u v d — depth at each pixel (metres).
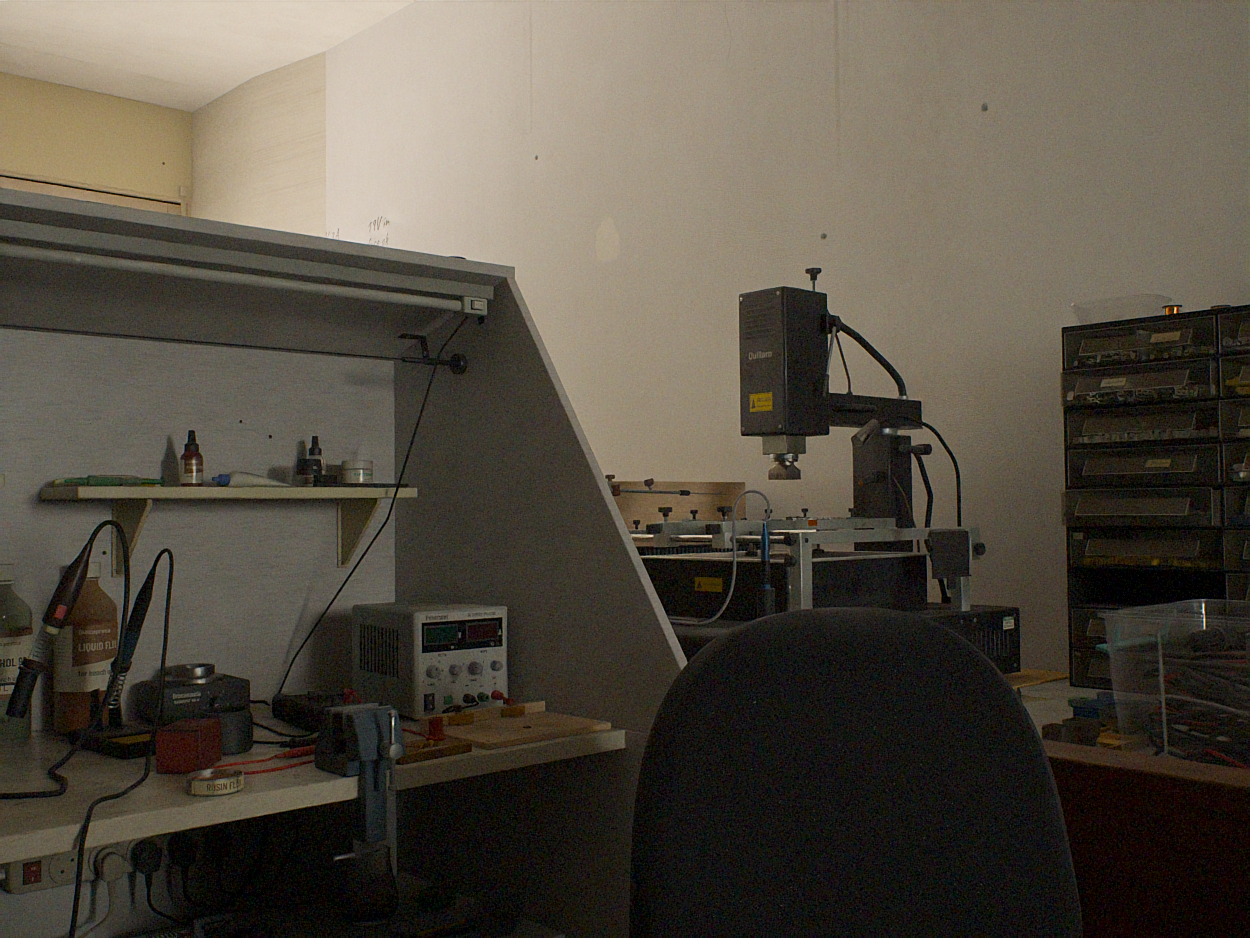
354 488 1.922
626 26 3.165
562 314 3.334
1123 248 2.193
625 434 3.143
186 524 1.894
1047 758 1.189
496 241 3.558
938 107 2.478
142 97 4.769
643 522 2.596
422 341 2.085
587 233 3.264
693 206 2.978
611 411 3.183
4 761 1.526
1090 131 2.241
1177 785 1.153
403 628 1.802
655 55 3.084
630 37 3.153
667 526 2.020
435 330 2.061
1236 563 1.910
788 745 1.147
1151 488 1.937
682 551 2.217
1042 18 2.314
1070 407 2.086
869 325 2.594
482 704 1.835
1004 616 2.130
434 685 1.788
